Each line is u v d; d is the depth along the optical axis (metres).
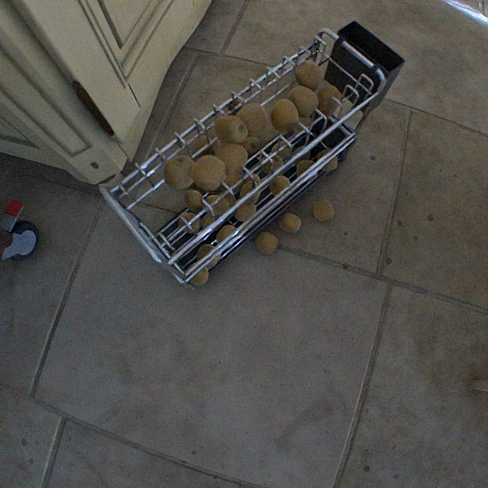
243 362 0.670
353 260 0.715
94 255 0.719
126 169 0.765
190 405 0.651
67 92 0.440
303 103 0.460
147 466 0.623
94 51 0.433
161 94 0.811
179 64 0.833
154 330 0.684
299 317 0.690
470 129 0.795
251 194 0.447
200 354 0.674
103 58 0.459
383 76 0.457
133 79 0.564
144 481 0.616
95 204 0.746
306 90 0.459
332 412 0.647
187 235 0.715
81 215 0.740
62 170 0.767
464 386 0.654
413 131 0.787
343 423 0.642
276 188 0.669
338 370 0.665
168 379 0.662
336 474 0.621
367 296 0.698
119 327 0.685
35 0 0.300
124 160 0.677
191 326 0.686
